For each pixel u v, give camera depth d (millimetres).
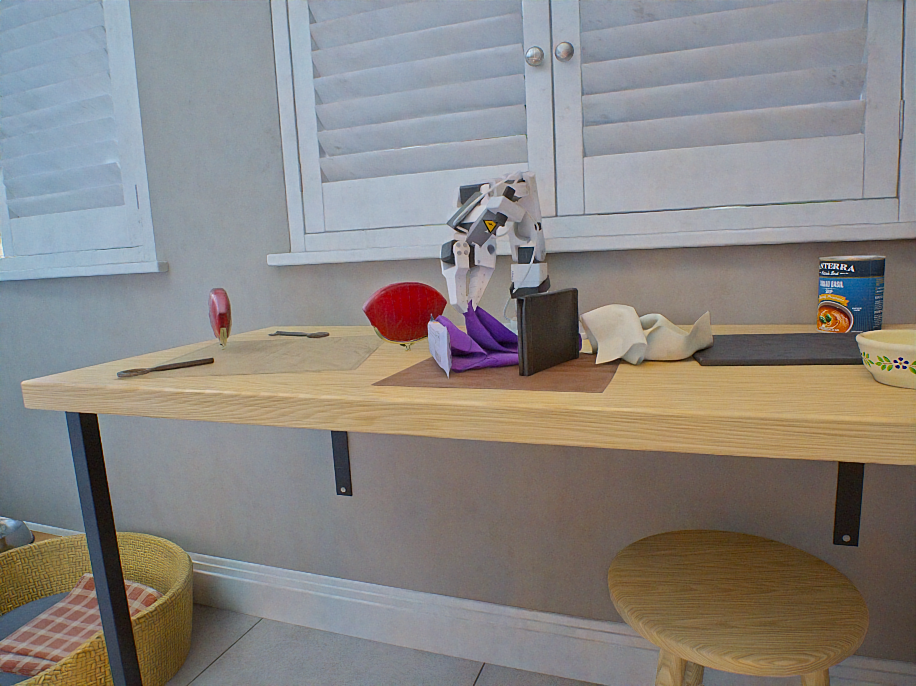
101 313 1574
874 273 850
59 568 1573
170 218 1441
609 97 1062
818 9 935
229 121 1339
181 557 1457
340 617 1444
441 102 1182
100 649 1151
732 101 1013
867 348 576
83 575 1517
